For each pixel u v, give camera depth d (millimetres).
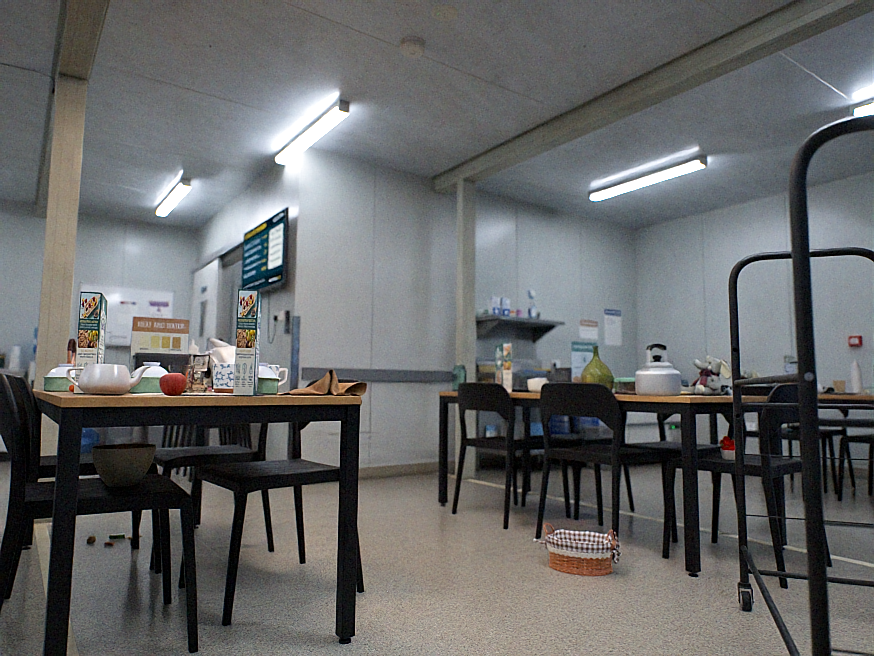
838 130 1102
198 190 6012
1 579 1502
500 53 3494
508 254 6066
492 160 4891
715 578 2446
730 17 3136
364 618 1990
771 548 2917
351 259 5028
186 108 4229
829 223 5547
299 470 2226
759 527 3359
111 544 2852
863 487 4783
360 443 4945
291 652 1731
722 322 6325
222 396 1632
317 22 3213
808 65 3592
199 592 2223
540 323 5823
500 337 5919
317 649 1753
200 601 2131
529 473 4327
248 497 4109
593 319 6741
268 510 2786
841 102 4050
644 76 3723
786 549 2901
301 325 4726
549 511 3739
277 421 1720
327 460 4766
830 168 5254
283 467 2319
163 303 7214
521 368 6000
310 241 4825
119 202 6436
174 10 3121
